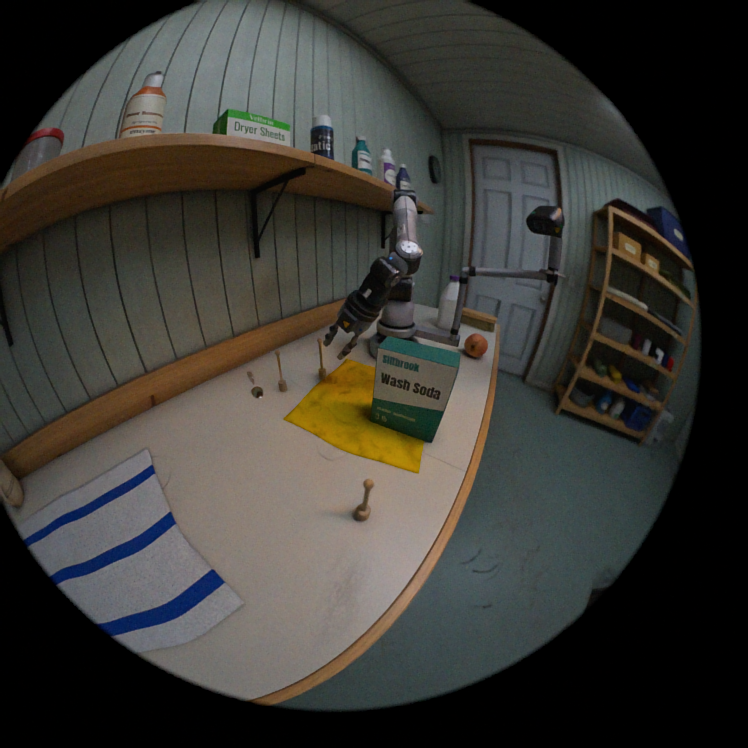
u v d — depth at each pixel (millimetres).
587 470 689
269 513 247
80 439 254
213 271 493
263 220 551
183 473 285
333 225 766
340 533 223
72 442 232
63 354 227
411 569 164
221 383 536
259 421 420
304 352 687
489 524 721
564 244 1092
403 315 575
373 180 485
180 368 473
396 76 674
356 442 371
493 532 669
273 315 688
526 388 1709
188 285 453
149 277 370
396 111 806
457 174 1531
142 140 120
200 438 364
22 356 121
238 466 318
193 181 313
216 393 497
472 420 392
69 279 211
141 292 365
